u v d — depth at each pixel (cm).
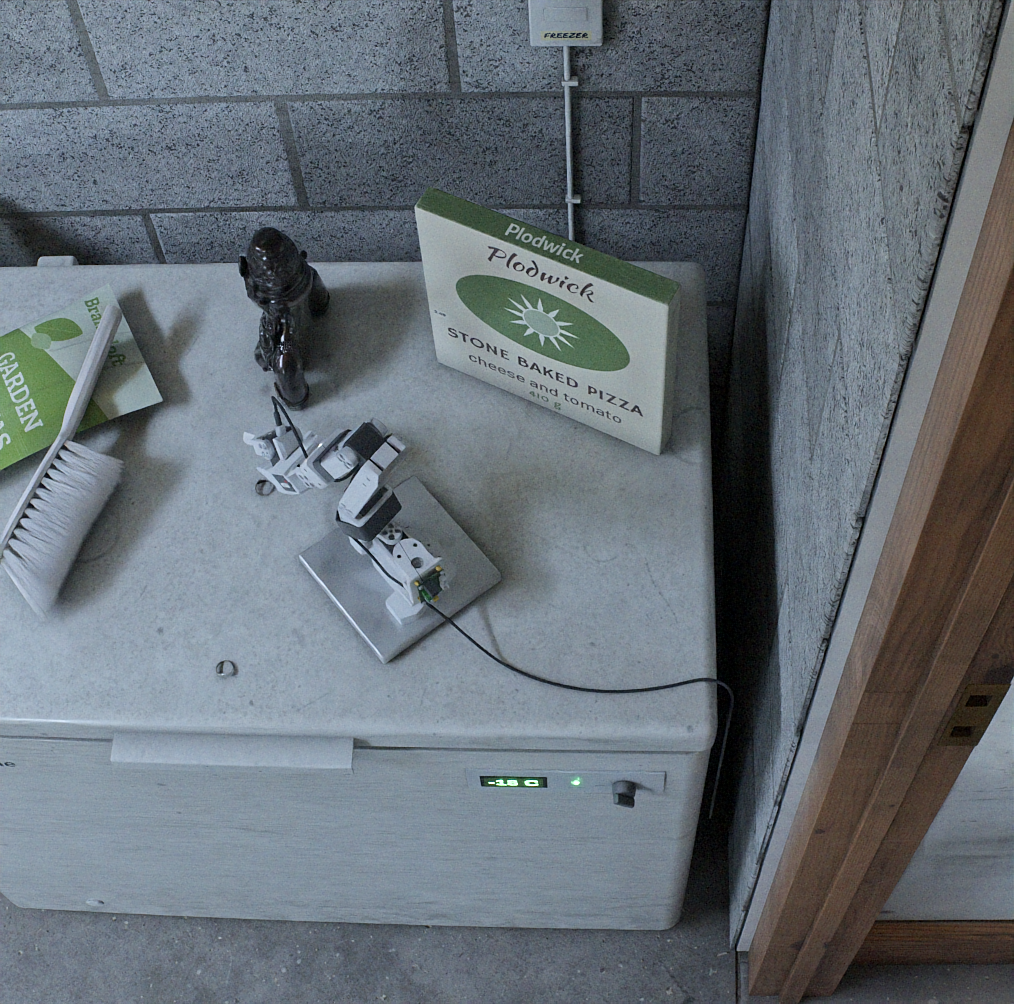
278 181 227.4
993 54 85.8
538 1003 246.1
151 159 224.0
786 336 180.7
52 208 233.8
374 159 222.5
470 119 214.9
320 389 197.5
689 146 217.6
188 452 194.5
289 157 223.0
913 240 103.7
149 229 237.7
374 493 169.5
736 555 246.1
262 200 231.1
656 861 215.8
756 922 233.3
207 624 184.1
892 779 157.1
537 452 191.8
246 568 187.0
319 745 179.1
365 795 197.2
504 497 189.4
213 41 203.8
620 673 178.6
